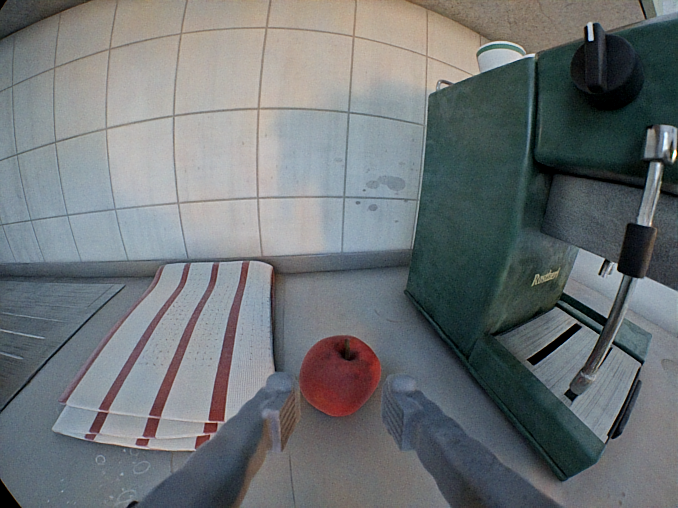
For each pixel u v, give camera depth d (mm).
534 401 106
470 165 181
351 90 307
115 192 247
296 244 380
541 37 238
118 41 154
